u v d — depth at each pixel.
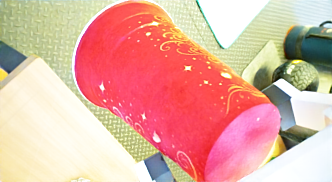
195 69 0.162
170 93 0.159
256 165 0.172
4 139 0.313
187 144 0.149
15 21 1.098
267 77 1.979
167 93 0.160
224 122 0.141
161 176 0.159
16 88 0.308
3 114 0.307
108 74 0.190
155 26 0.195
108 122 1.404
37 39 1.153
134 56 0.180
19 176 0.330
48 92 0.327
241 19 1.719
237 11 1.700
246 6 1.729
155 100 0.163
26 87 0.314
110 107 0.203
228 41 1.688
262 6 1.772
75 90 1.282
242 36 1.778
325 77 1.945
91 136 0.368
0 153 0.314
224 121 0.142
